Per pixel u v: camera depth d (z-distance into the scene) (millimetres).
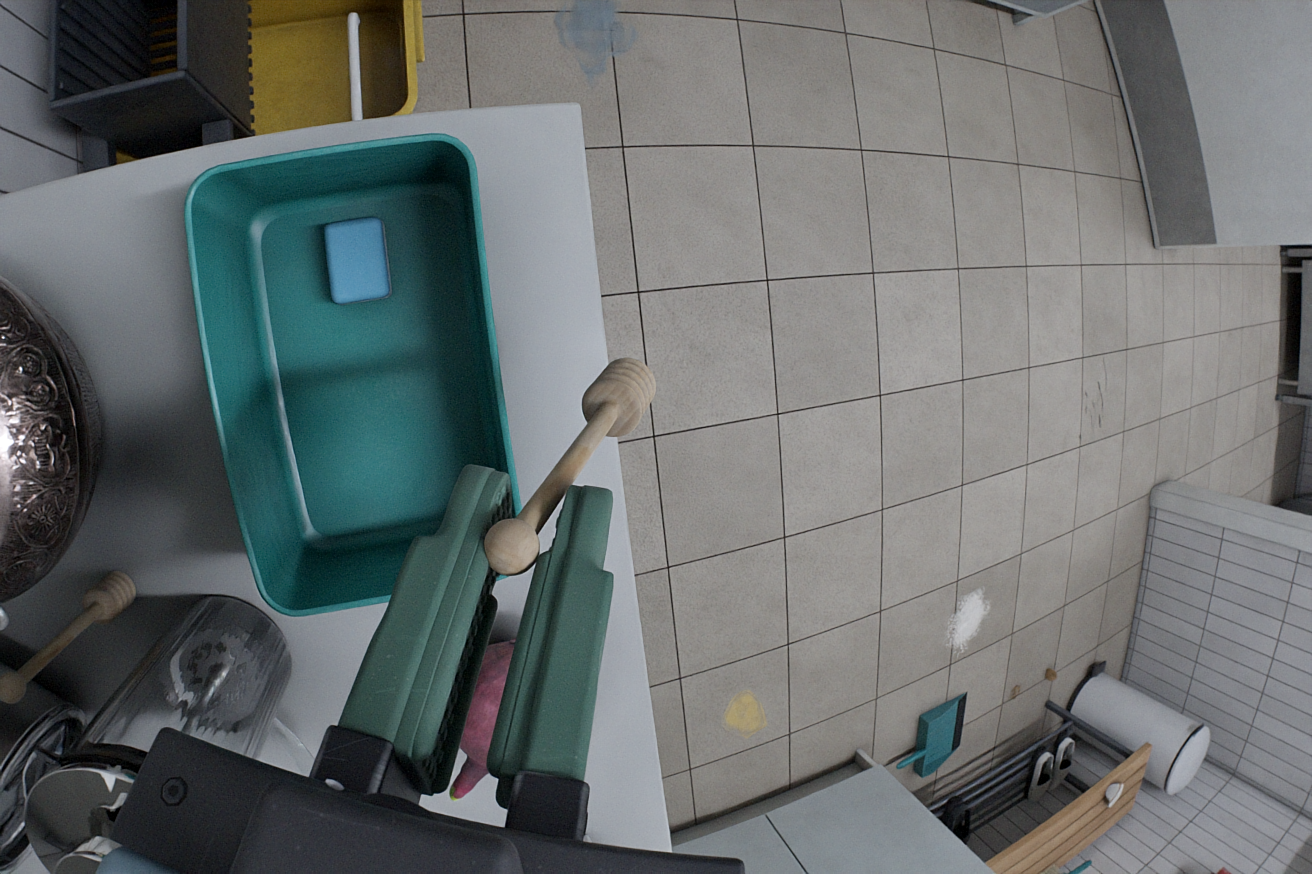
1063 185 1609
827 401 1429
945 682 1754
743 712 1503
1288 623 1484
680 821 1506
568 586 120
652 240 1234
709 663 1442
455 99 1063
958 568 1679
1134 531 2025
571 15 1100
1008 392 1636
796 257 1344
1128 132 1701
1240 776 1618
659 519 1337
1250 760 1586
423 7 1007
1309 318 2191
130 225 233
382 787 85
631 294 1238
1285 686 1480
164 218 238
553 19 1091
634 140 1187
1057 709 1942
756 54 1237
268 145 250
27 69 477
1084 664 2057
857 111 1339
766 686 1512
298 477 277
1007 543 1739
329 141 260
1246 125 1311
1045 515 1787
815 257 1360
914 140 1403
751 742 1531
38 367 162
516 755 94
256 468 233
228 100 639
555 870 73
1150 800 1697
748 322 1331
